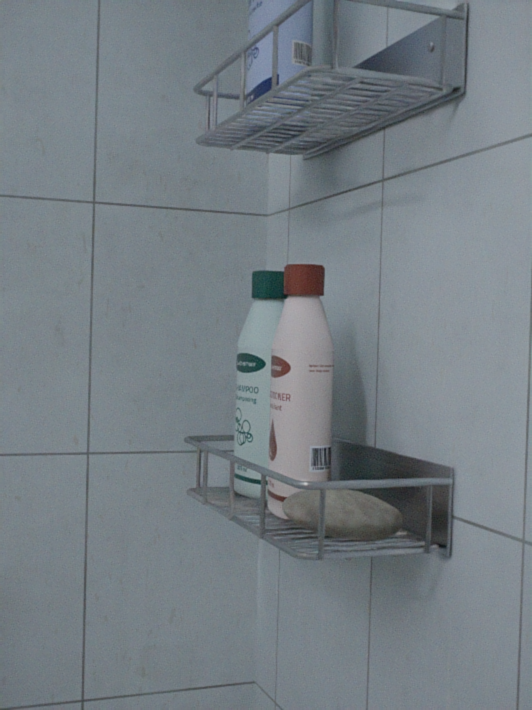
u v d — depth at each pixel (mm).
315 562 875
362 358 793
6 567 922
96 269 945
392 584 737
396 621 730
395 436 737
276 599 964
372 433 774
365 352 788
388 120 749
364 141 797
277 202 982
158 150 964
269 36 790
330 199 859
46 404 932
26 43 915
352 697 798
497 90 617
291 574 929
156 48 960
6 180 912
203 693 998
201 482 990
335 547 647
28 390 925
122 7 947
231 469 746
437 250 684
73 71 931
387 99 751
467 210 648
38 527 932
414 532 699
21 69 914
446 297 671
